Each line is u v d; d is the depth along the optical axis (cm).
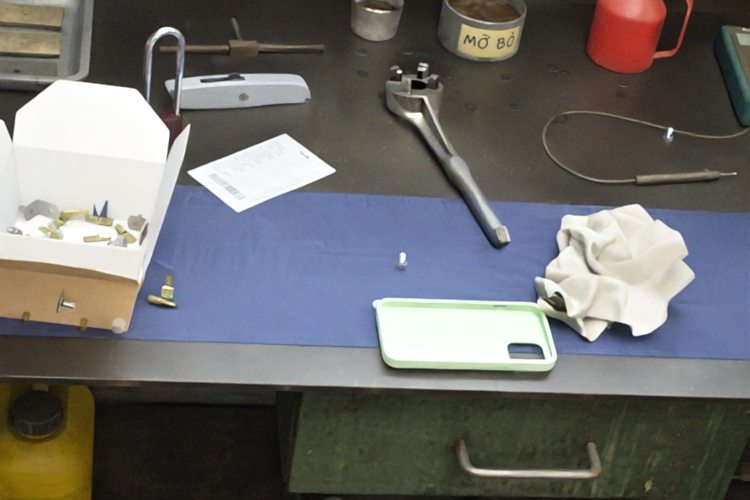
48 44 161.8
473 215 149.2
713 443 140.0
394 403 132.9
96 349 127.5
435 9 180.8
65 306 125.6
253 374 127.6
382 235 144.8
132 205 140.4
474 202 148.1
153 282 135.0
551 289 134.7
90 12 164.9
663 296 138.5
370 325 134.4
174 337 129.8
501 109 165.4
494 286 141.0
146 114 138.3
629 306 138.9
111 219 140.5
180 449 213.9
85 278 124.7
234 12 174.0
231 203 145.5
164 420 217.9
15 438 177.1
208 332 130.8
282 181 149.5
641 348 136.9
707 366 136.3
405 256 140.5
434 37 175.6
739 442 140.3
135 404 224.1
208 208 144.5
